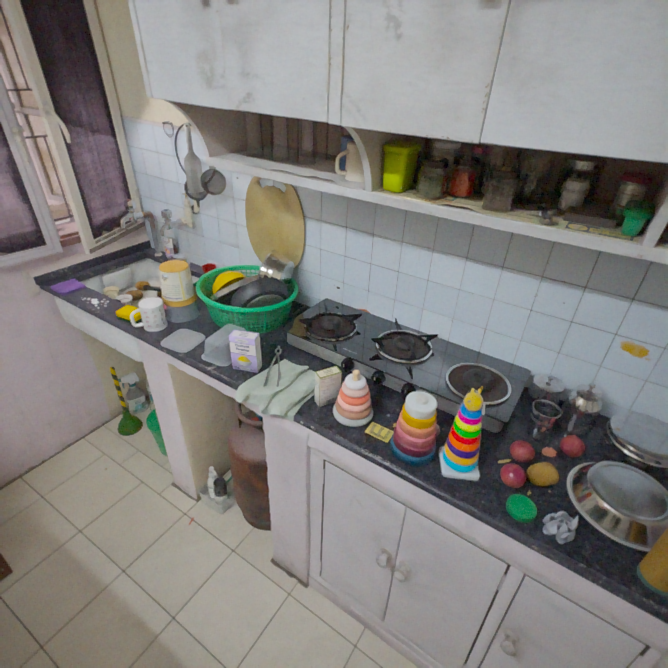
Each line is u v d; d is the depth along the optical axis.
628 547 0.953
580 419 1.195
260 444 1.640
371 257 1.507
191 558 1.785
